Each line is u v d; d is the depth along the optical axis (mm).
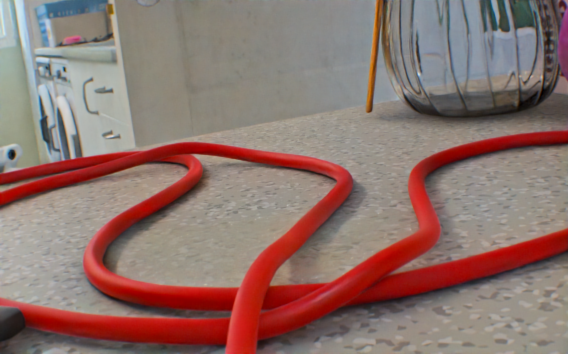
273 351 157
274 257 183
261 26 1398
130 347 166
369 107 424
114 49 2210
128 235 254
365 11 1483
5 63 4793
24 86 4875
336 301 163
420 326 160
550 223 215
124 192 318
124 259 229
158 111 1340
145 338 162
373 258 171
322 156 343
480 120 388
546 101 425
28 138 4948
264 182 307
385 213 245
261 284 165
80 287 208
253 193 291
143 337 162
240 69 1400
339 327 165
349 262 204
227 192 297
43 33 4153
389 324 163
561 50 337
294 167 323
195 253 227
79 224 275
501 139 311
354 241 221
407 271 176
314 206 239
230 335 146
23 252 247
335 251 215
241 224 250
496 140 310
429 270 176
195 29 1351
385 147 347
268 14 1399
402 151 335
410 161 314
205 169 345
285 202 273
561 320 153
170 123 1354
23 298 203
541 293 168
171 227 258
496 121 380
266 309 175
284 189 292
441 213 238
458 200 250
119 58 1313
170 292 181
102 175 350
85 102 2711
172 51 1331
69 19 3664
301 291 173
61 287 209
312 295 163
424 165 280
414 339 154
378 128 397
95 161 380
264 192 291
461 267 177
